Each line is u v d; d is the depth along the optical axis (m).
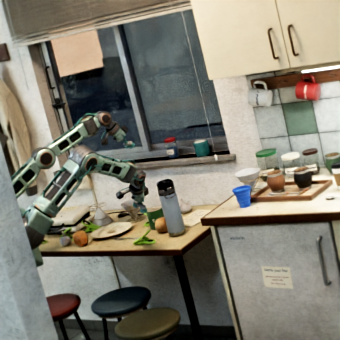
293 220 3.234
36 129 4.668
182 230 3.814
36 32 4.361
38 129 4.660
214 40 3.507
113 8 4.040
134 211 4.202
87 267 4.798
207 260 4.317
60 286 4.971
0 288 2.304
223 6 3.432
